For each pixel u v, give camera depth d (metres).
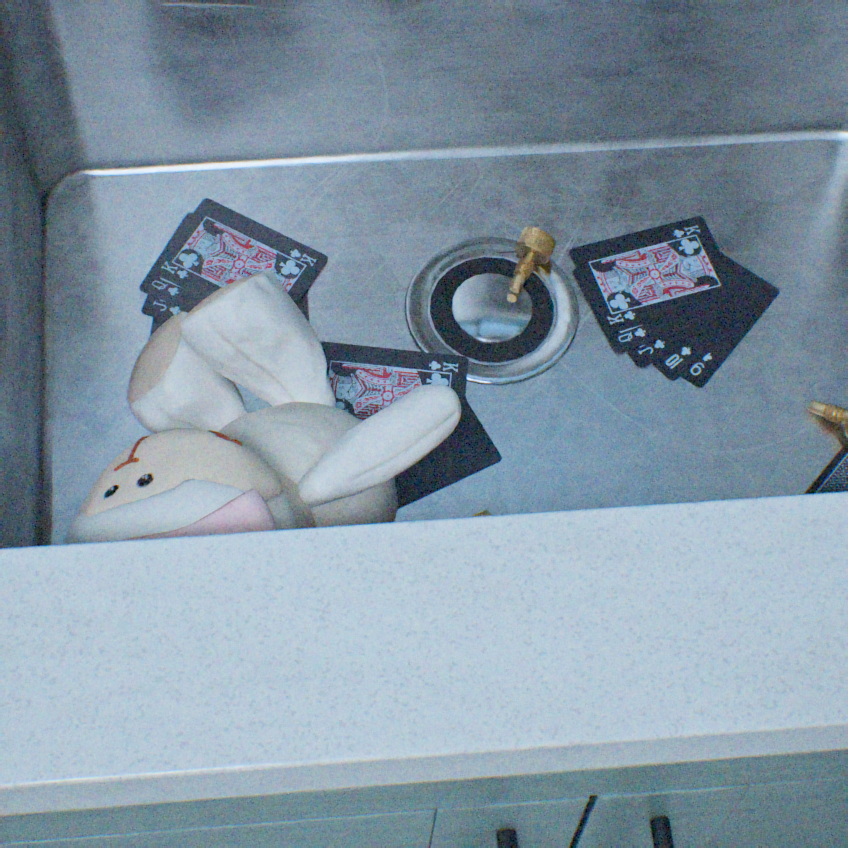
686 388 1.048
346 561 0.663
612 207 1.113
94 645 0.643
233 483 0.801
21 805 0.634
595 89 1.094
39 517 0.986
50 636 0.644
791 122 1.139
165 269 1.076
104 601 0.652
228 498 0.793
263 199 1.107
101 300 1.066
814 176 1.130
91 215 1.097
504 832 0.845
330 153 1.122
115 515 0.792
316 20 1.022
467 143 1.127
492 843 0.866
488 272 1.084
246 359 0.937
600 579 0.662
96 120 1.077
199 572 0.659
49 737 0.625
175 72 1.048
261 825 0.806
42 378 1.032
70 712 0.630
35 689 0.634
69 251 1.083
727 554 0.669
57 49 1.021
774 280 1.088
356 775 0.639
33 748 0.623
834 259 1.098
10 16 0.978
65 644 0.643
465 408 1.035
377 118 1.099
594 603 0.657
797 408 1.043
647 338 1.062
